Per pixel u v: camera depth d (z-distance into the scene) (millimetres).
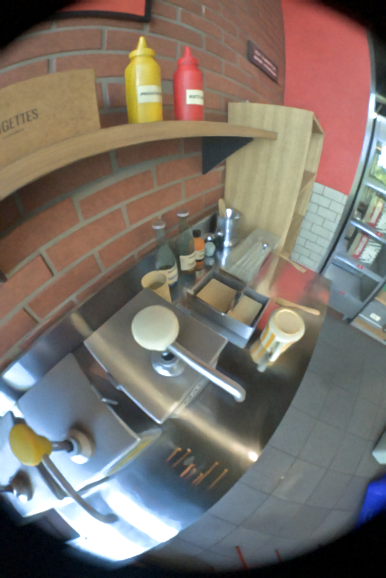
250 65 384
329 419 821
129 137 144
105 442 137
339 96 480
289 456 691
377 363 1029
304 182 678
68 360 210
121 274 462
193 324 264
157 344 137
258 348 425
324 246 1202
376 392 840
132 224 443
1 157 72
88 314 416
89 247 367
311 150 831
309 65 430
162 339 138
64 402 164
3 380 217
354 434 658
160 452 250
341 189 877
